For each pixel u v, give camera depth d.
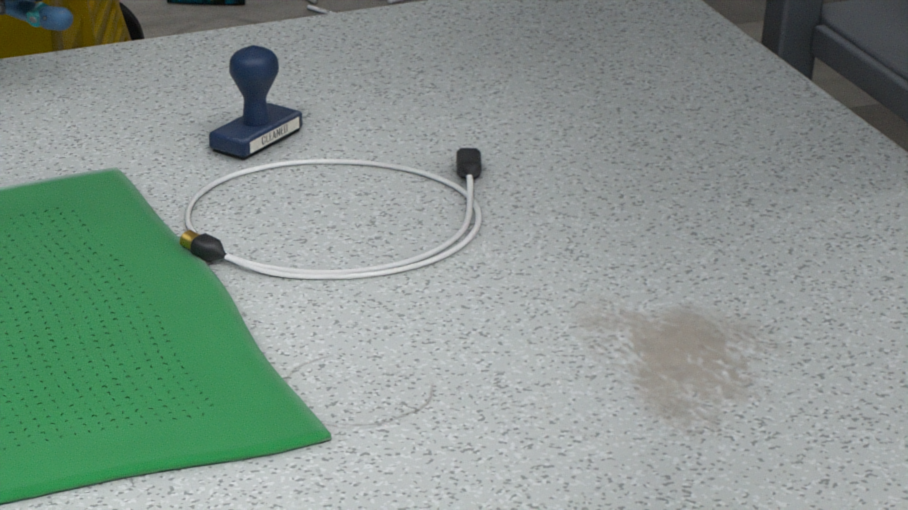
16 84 1.535
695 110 1.415
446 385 1.146
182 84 1.513
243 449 1.098
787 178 1.322
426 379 1.152
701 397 1.117
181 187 1.373
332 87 1.490
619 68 1.482
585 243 1.270
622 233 1.277
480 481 1.066
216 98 1.488
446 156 1.383
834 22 1.569
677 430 1.092
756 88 1.437
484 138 1.402
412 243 1.285
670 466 1.065
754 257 1.240
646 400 1.119
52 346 1.205
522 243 1.275
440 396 1.137
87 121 1.471
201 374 1.165
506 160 1.372
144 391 1.156
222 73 1.525
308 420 1.117
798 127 1.382
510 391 1.136
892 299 1.188
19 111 1.494
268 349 1.191
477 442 1.096
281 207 1.339
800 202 1.294
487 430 1.105
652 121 1.406
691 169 1.342
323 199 1.344
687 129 1.391
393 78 1.495
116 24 3.100
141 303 1.239
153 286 1.254
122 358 1.188
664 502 1.040
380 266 1.257
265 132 1.401
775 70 1.460
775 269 1.226
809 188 1.308
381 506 1.054
